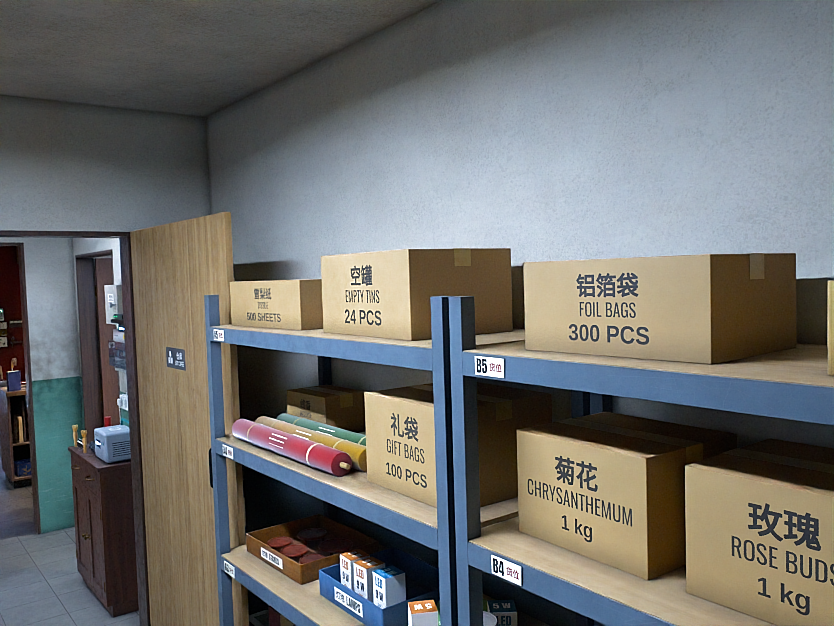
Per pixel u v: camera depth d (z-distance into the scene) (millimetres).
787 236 1318
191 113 3296
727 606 1076
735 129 1383
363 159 2379
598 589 1153
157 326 2972
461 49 1976
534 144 1787
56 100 2989
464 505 1382
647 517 1173
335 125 2502
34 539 5355
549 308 1286
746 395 929
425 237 2146
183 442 2820
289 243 2812
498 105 1877
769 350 1174
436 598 1890
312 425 2220
